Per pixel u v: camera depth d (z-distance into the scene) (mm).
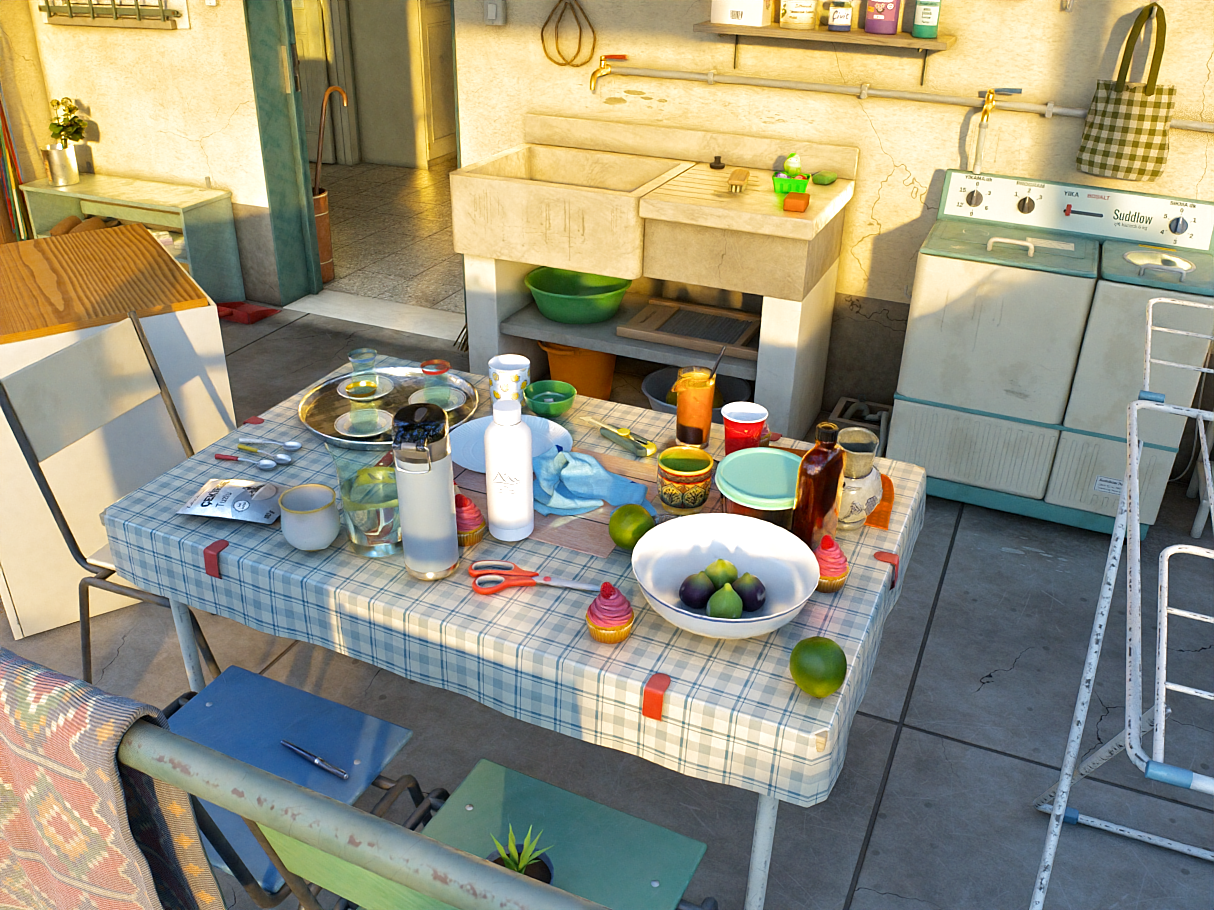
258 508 1628
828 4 3133
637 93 3508
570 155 3636
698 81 3405
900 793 2143
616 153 3601
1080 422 2848
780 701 1298
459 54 3716
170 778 893
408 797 2119
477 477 1780
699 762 1329
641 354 3386
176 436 2549
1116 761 2223
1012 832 2050
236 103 4224
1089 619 2672
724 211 2981
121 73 4409
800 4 3015
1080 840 2031
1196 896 1907
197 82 4260
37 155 4675
